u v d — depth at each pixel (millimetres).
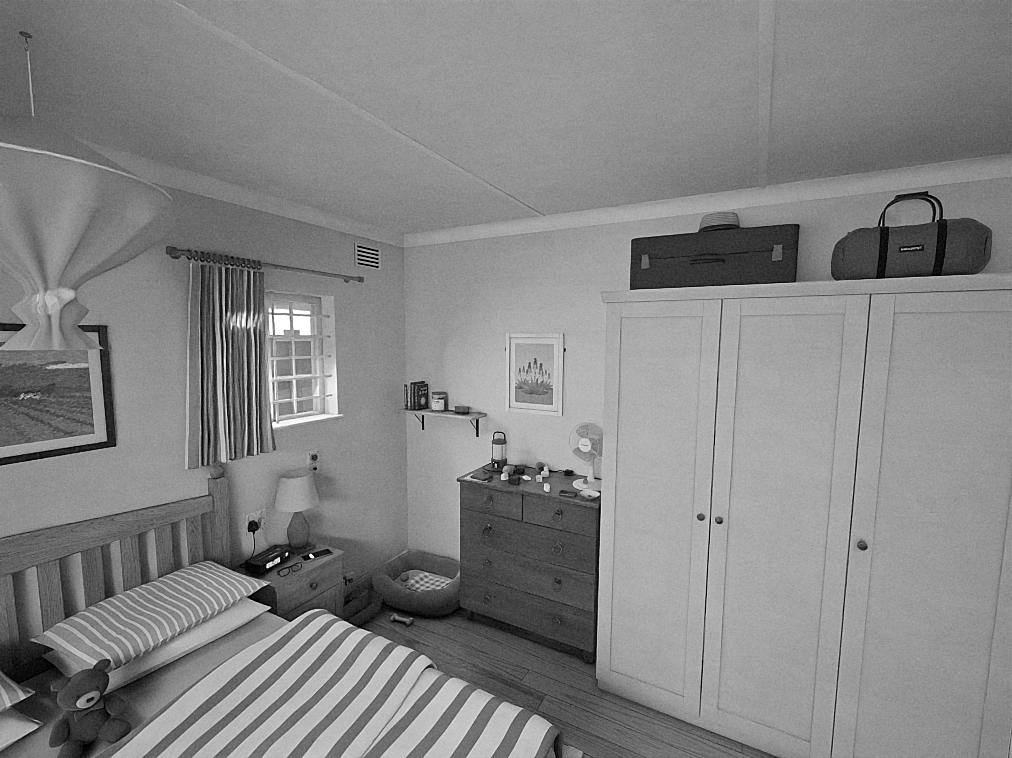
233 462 2451
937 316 1621
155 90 1428
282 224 2625
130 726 1456
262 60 1261
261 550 2621
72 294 1233
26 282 1206
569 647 2734
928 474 1670
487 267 3176
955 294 1588
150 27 1136
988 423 1581
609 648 2325
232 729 1420
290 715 1466
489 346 3223
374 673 1654
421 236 3388
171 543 2161
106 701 1454
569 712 2260
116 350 1977
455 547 3525
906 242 1775
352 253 3083
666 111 1540
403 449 3644
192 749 1344
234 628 1954
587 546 2501
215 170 2114
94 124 1660
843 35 1150
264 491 2617
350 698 1543
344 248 3022
